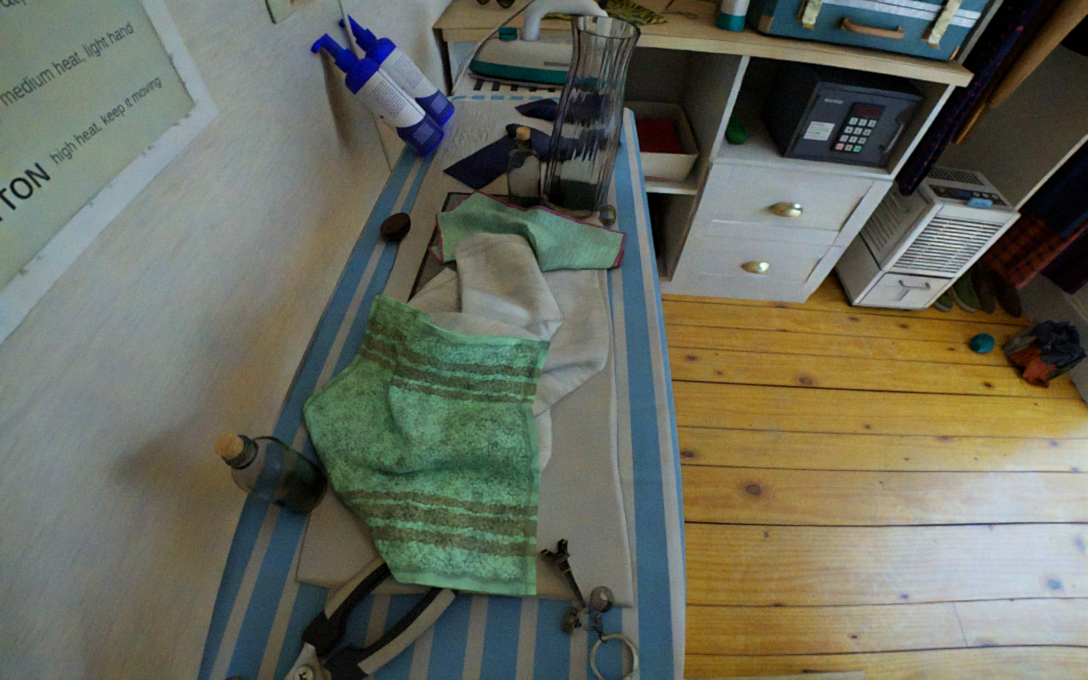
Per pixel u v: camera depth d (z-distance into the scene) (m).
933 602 0.953
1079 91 0.976
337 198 0.586
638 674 0.250
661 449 0.344
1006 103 1.192
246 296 0.417
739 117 1.291
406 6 0.753
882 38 0.850
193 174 0.334
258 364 0.442
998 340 1.464
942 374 1.376
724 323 1.519
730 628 0.952
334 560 0.289
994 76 0.878
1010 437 1.221
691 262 1.439
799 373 1.389
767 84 1.385
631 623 0.269
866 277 1.437
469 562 0.276
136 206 0.283
